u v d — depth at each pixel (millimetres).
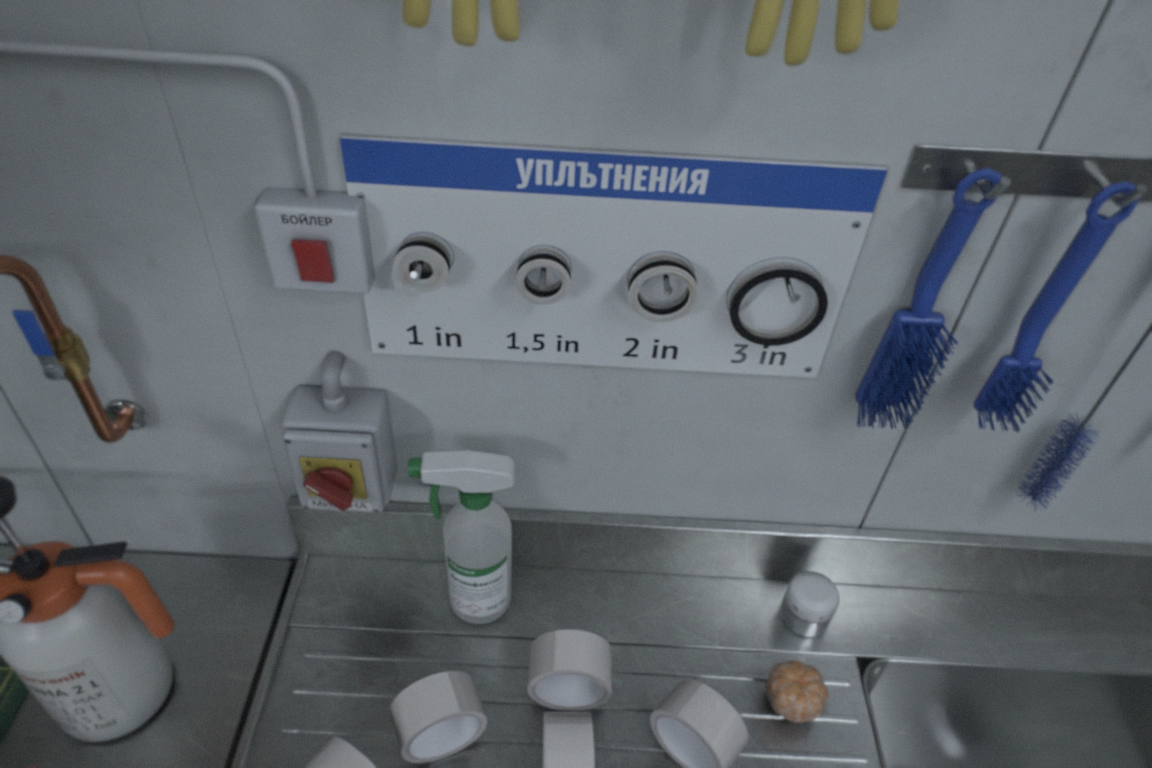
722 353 844
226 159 722
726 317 812
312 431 858
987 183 679
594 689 954
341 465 875
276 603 1072
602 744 931
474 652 1007
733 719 870
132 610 881
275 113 692
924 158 696
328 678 975
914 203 730
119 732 930
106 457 1000
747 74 656
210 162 725
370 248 766
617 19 631
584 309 811
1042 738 1142
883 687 1065
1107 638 1058
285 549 1118
